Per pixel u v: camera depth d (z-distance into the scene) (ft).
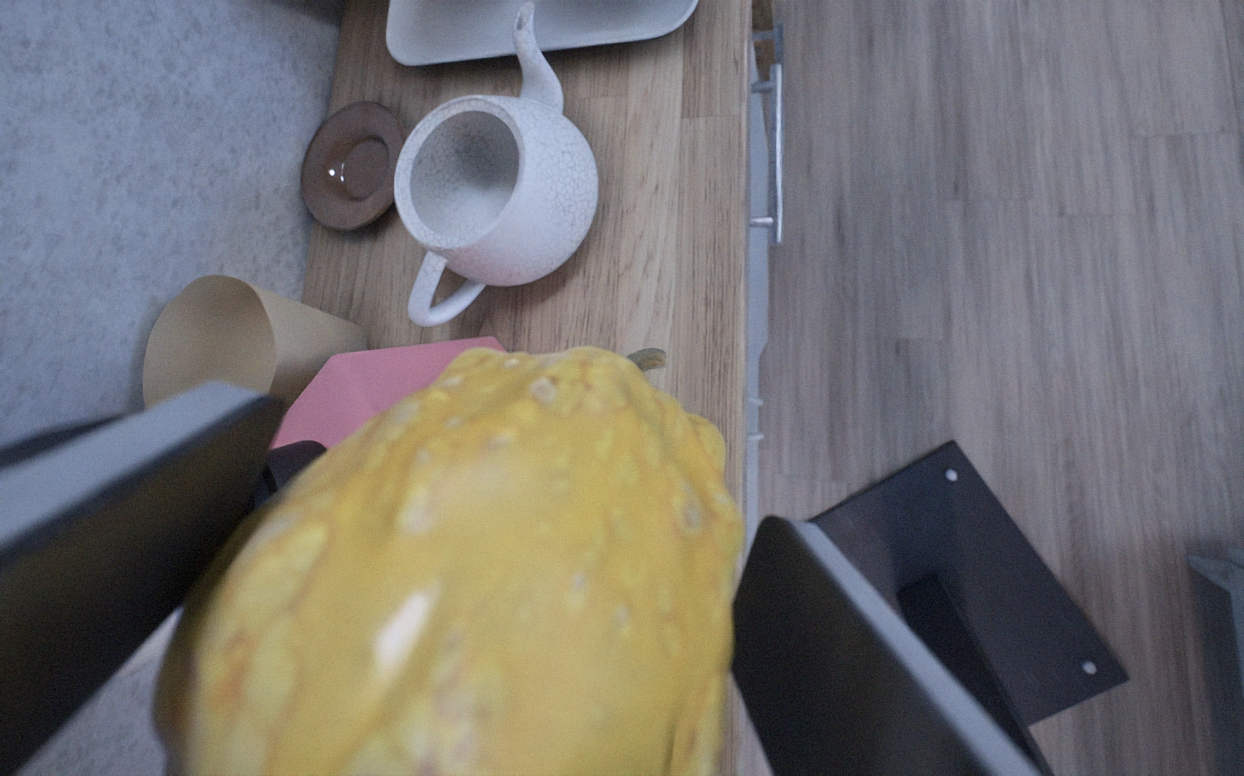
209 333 1.052
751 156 2.023
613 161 1.102
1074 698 2.935
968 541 3.196
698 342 0.988
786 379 3.693
